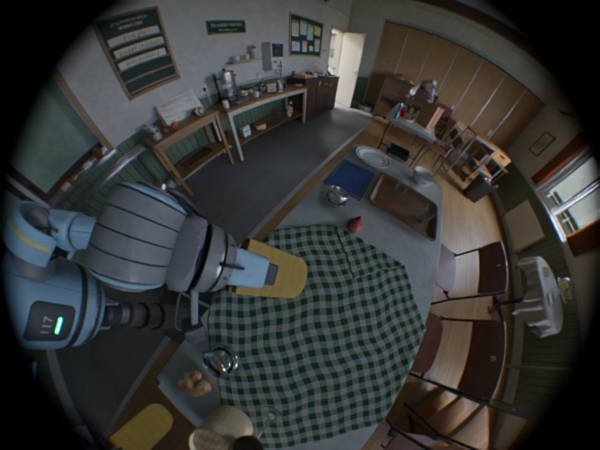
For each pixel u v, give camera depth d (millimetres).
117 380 592
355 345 426
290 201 1638
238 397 326
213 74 1180
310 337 437
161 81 804
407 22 1240
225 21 736
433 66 1769
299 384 363
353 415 308
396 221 673
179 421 576
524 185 1367
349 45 2191
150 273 77
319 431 282
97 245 51
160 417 167
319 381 369
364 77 2881
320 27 1552
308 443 258
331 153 2147
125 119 757
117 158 885
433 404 661
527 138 1216
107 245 54
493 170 2380
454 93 1935
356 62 2422
